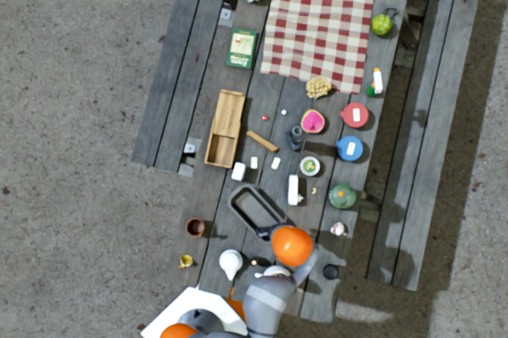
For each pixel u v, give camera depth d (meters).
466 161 2.980
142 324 2.932
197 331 1.885
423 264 2.919
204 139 2.291
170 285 2.958
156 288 2.956
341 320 2.899
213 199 2.257
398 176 2.547
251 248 2.225
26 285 2.989
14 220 3.037
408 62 3.059
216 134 2.287
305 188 2.248
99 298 2.964
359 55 2.301
